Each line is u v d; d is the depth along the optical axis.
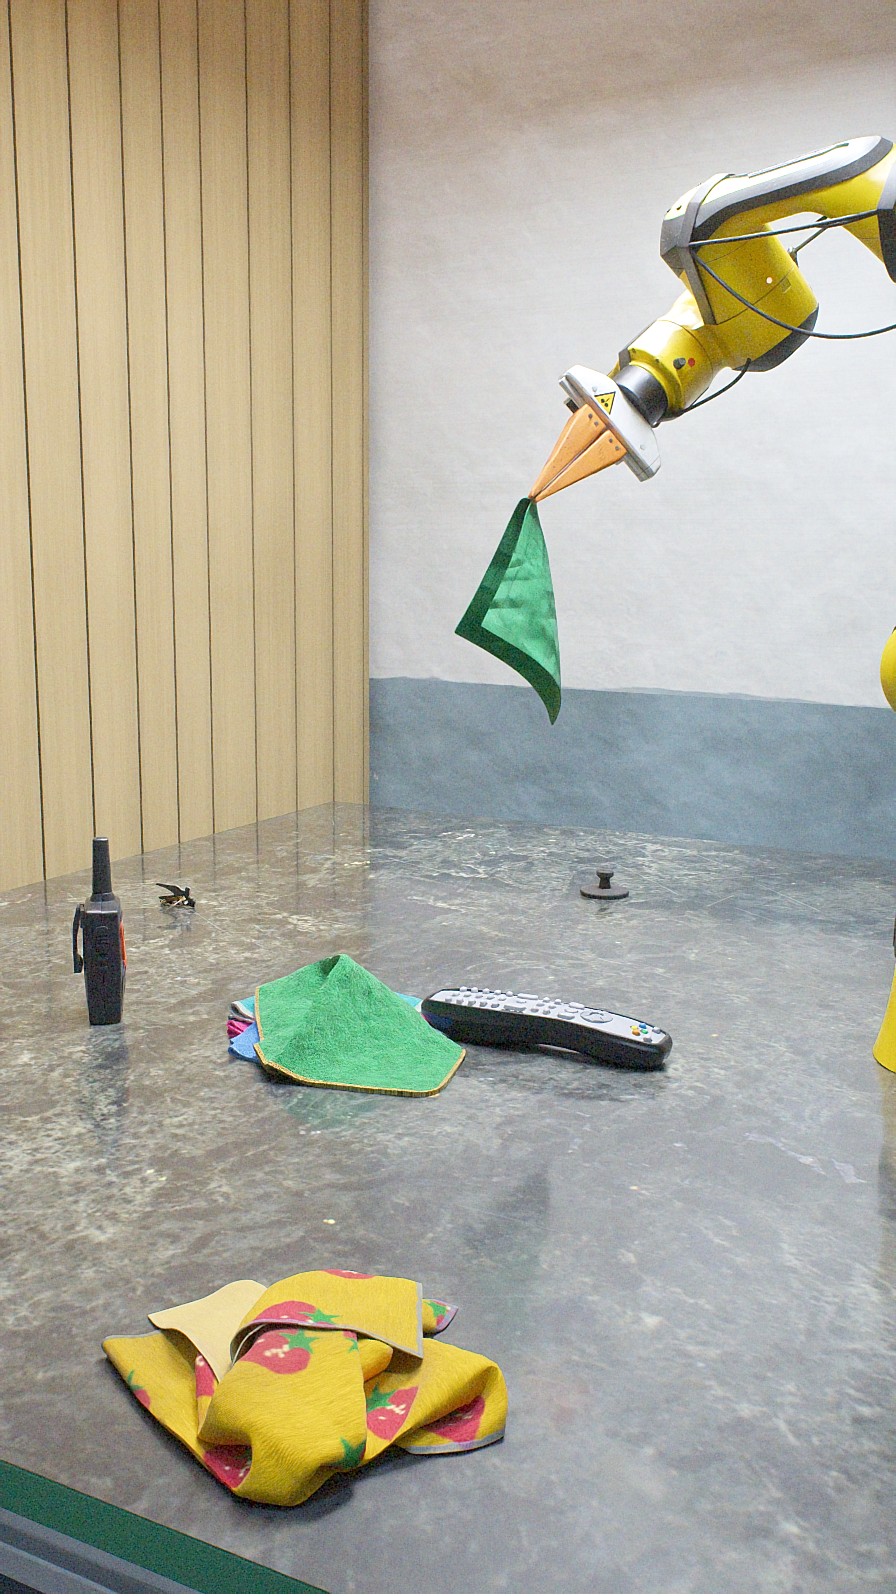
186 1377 0.718
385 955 1.486
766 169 1.297
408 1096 1.102
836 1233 0.887
